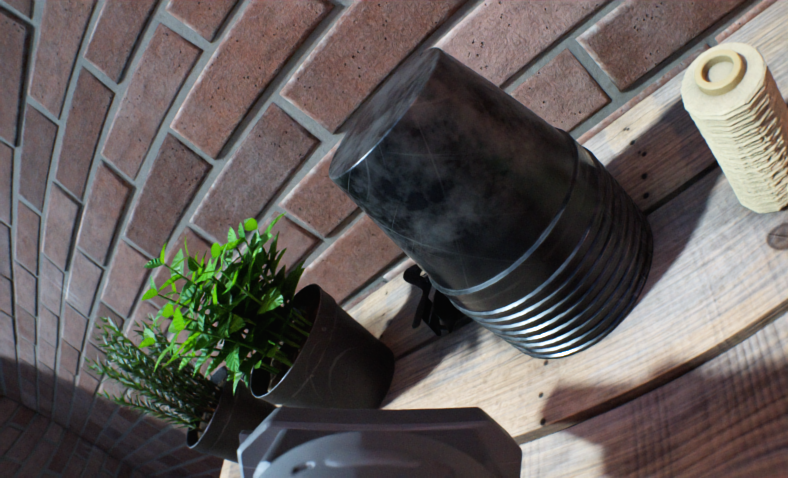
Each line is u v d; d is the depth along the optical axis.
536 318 0.269
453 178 0.233
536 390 0.298
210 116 0.446
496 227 0.242
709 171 0.282
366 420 0.190
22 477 1.348
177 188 0.518
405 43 0.382
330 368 0.395
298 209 0.518
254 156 0.477
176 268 0.397
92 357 0.894
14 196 0.566
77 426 1.448
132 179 0.516
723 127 0.187
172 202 0.533
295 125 0.449
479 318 0.296
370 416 0.196
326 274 0.584
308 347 0.382
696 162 0.289
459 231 0.245
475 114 0.233
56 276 0.696
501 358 0.343
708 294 0.231
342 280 0.588
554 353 0.298
